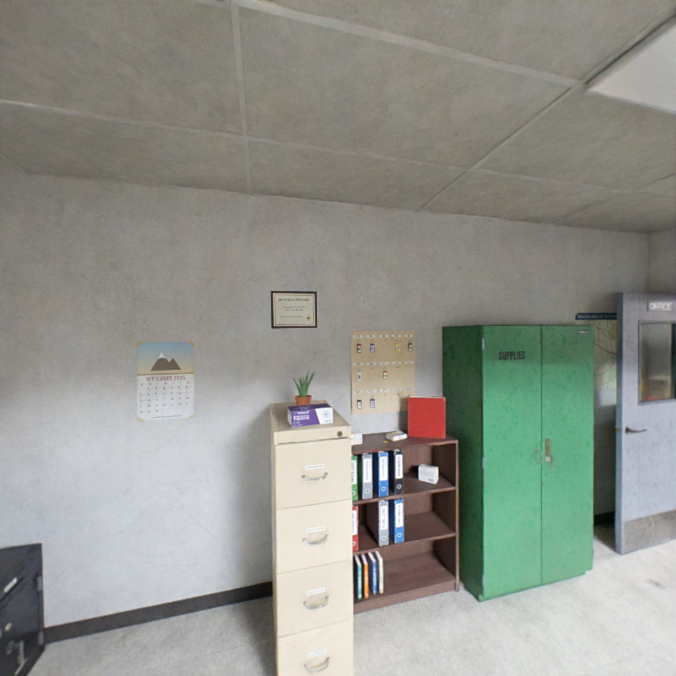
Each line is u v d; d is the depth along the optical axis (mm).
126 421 1866
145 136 1424
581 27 933
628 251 2869
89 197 1802
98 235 1816
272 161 1639
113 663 1672
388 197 2087
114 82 1119
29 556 1639
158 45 978
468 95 1197
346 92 1176
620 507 2425
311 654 1493
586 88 1126
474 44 985
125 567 1876
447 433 2336
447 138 1460
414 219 2321
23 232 1726
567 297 2697
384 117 1314
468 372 2088
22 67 1053
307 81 1123
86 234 1801
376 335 2238
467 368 2098
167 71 1074
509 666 1637
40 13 878
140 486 1890
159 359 1903
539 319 2625
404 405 2302
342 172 1758
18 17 888
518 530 2034
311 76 1101
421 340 2351
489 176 1820
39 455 1760
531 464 2053
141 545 1896
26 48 984
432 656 1692
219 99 1204
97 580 1840
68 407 1791
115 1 848
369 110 1272
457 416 2213
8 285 1712
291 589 1464
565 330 2108
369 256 2237
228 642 1780
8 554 1642
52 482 1777
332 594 1515
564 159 1648
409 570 2192
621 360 2404
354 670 1625
